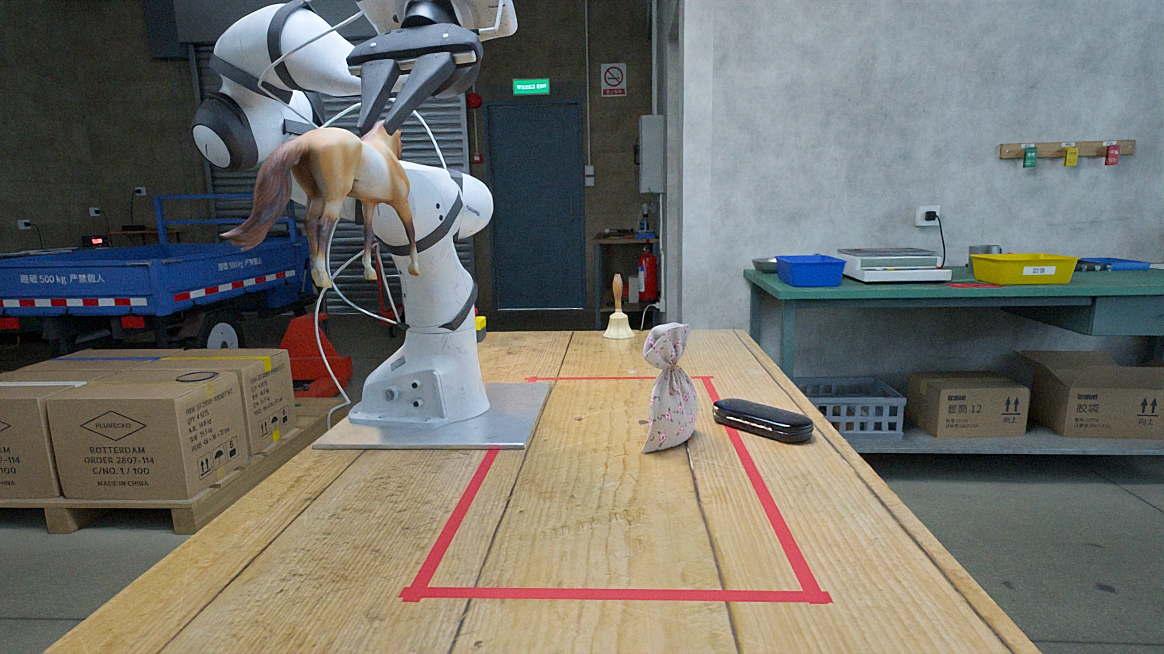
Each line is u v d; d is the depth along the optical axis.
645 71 6.150
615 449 0.902
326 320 4.225
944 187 2.751
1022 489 2.448
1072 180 2.714
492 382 1.251
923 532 0.666
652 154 4.422
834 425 2.582
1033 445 2.431
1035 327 2.840
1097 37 2.605
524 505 0.742
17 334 5.455
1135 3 2.574
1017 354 2.692
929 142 2.721
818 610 0.544
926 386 2.587
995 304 2.198
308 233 0.515
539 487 0.788
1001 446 2.427
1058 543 2.072
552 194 6.488
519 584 0.590
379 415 1.016
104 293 3.504
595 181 6.378
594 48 6.140
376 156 0.550
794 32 2.672
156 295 3.485
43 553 2.148
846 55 2.676
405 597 0.574
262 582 0.603
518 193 6.508
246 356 2.742
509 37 6.170
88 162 6.618
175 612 0.562
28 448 2.242
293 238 4.903
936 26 2.634
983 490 2.446
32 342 5.598
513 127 6.382
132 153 6.622
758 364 1.342
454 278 0.982
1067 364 2.725
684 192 2.824
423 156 6.400
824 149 2.752
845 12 2.645
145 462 2.221
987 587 1.849
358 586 0.592
